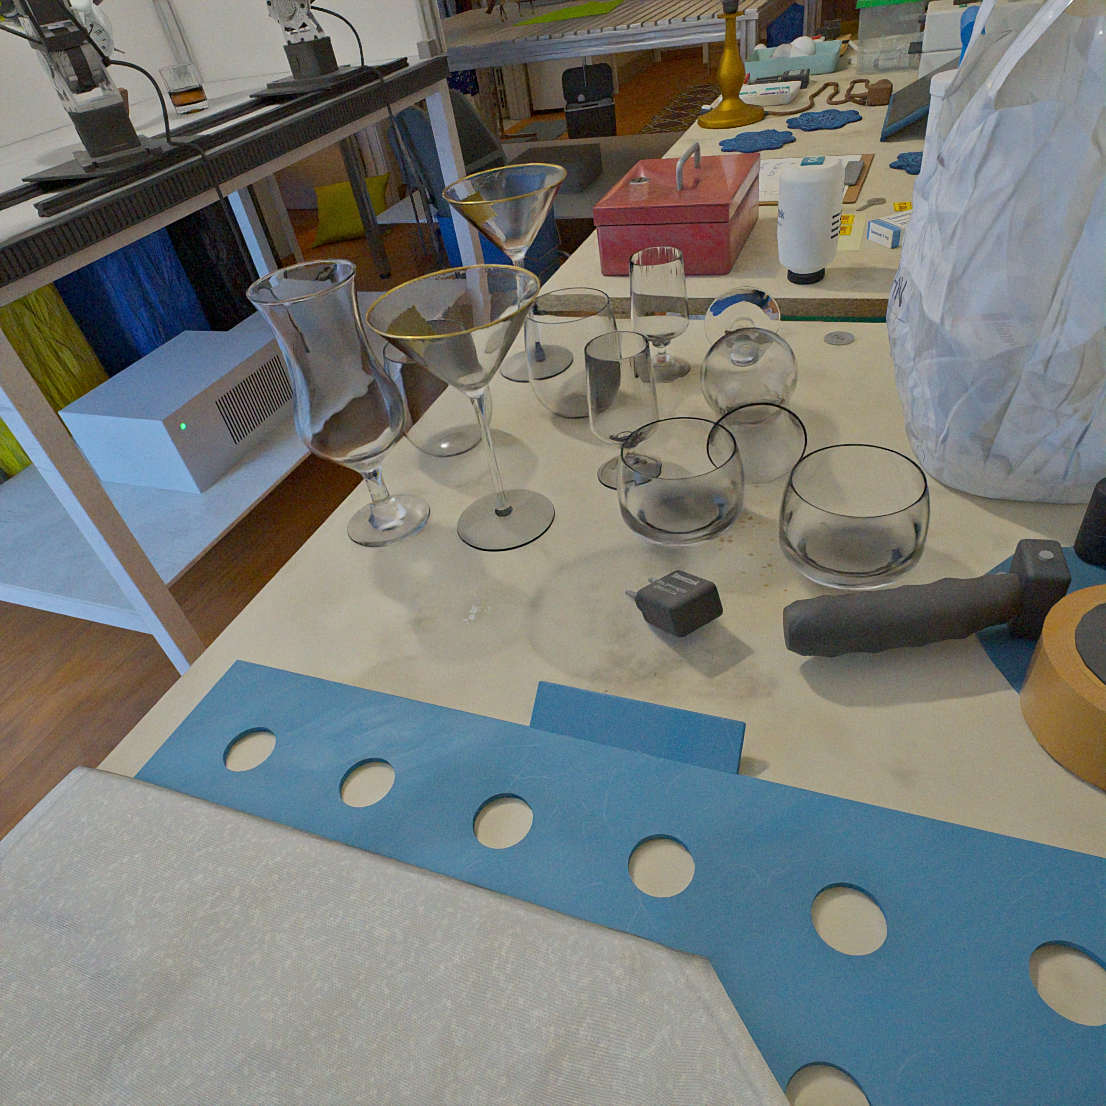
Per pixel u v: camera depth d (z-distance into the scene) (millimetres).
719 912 355
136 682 1651
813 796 392
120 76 2142
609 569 557
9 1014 362
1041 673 388
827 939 344
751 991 328
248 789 448
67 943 385
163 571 1539
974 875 351
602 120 4497
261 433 1897
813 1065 309
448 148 2145
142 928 386
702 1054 308
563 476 657
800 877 362
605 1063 311
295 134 1545
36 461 1228
